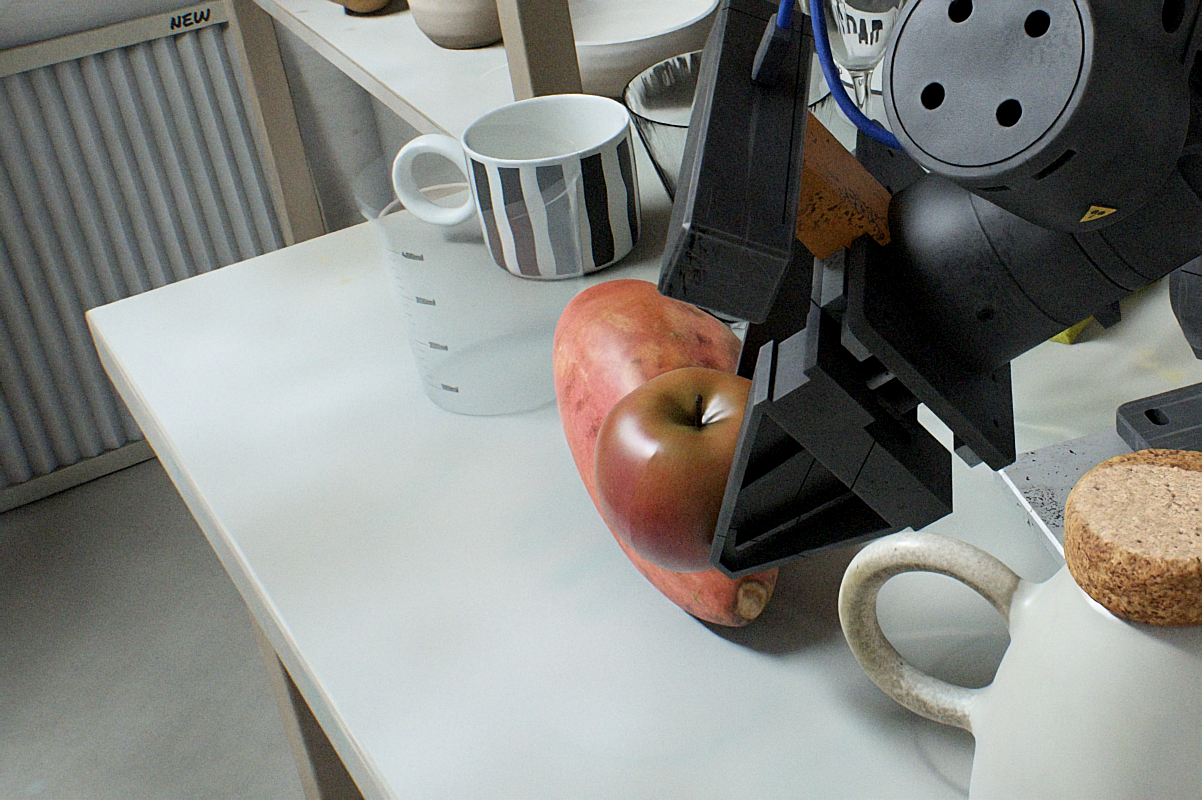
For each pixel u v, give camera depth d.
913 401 0.499
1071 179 0.424
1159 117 0.435
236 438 0.805
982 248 0.493
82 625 2.135
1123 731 0.325
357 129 2.585
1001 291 0.495
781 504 0.539
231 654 2.068
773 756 0.600
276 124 1.790
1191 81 0.478
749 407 0.500
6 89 2.271
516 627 0.670
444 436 0.796
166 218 2.407
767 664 0.642
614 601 0.681
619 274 0.927
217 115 2.420
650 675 0.641
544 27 1.088
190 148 2.411
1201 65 0.495
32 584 2.216
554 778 0.597
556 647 0.658
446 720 0.626
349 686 0.646
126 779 1.891
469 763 0.606
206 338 0.893
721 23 0.522
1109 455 0.731
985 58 0.420
